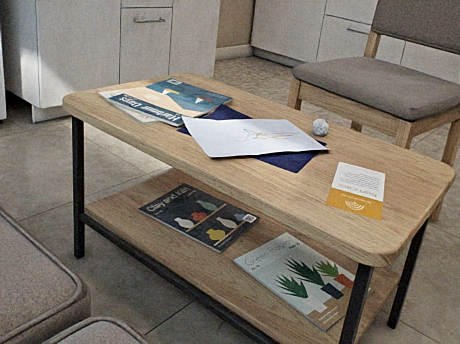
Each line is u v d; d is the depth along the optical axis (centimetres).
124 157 191.6
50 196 157.6
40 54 193.8
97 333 50.5
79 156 119.6
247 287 105.6
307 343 92.9
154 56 243.9
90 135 206.5
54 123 212.9
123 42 225.3
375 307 105.5
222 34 361.4
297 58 365.5
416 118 128.1
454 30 156.3
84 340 49.1
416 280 143.4
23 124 207.2
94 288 121.1
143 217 125.3
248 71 348.4
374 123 137.3
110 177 175.0
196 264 110.5
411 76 158.2
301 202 82.7
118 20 219.1
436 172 103.6
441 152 248.5
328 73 146.3
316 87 149.9
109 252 135.2
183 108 115.0
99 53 216.5
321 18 345.3
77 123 115.9
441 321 128.1
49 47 196.0
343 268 117.0
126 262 132.2
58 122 214.5
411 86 142.4
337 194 87.3
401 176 99.0
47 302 53.4
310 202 83.2
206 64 278.6
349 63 162.9
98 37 213.4
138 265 131.8
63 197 158.1
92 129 212.7
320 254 119.8
